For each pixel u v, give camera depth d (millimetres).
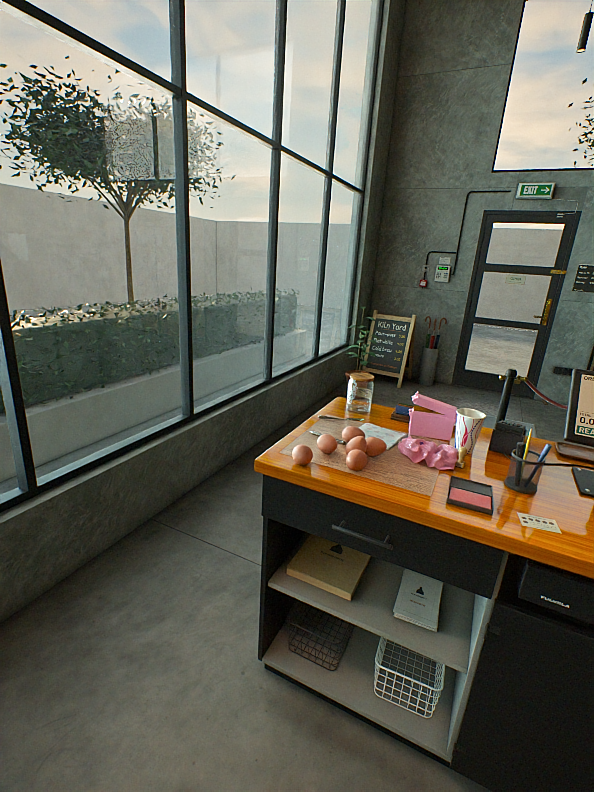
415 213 5160
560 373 4873
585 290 4586
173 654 1599
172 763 1260
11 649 1578
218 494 2675
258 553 2169
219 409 2908
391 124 5022
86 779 1209
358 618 1268
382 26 4292
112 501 2107
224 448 2983
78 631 1669
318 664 1468
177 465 2530
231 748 1308
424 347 5315
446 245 5097
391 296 5558
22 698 1412
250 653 1623
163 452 2390
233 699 1452
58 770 1226
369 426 1474
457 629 1252
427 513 994
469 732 1139
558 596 928
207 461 2817
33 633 1648
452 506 1023
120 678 1498
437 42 4605
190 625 1727
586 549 895
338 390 4964
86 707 1397
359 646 1551
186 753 1287
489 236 4877
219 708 1420
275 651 1510
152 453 2307
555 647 967
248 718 1395
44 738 1302
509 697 1055
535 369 5025
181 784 1212
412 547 1068
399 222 5271
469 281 5087
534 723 1043
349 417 1561
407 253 5325
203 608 1814
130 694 1446
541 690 1011
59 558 1882
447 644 1200
